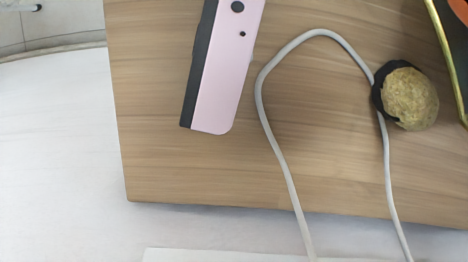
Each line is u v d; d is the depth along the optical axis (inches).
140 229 12.36
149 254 9.76
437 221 10.73
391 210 8.94
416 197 10.31
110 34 8.51
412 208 10.66
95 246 11.88
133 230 12.35
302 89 8.81
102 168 15.52
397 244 11.06
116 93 9.82
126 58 9.00
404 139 9.00
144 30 8.34
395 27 6.60
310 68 8.31
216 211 12.84
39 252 11.84
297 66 8.36
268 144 10.27
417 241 11.10
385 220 12.05
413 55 7.00
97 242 12.02
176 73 9.16
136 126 10.53
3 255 11.85
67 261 11.45
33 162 16.58
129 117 10.34
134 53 8.87
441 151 8.81
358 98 8.55
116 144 17.14
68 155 16.72
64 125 19.59
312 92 8.80
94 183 14.67
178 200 12.26
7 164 16.76
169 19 8.03
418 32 6.41
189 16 7.90
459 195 9.68
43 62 34.77
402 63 7.11
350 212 11.38
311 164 10.44
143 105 10.01
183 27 8.15
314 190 11.08
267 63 8.50
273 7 7.28
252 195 11.66
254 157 10.67
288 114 9.45
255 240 11.64
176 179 11.68
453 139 8.35
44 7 36.23
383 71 7.50
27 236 12.50
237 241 11.66
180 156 11.06
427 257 10.46
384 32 6.85
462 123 7.58
